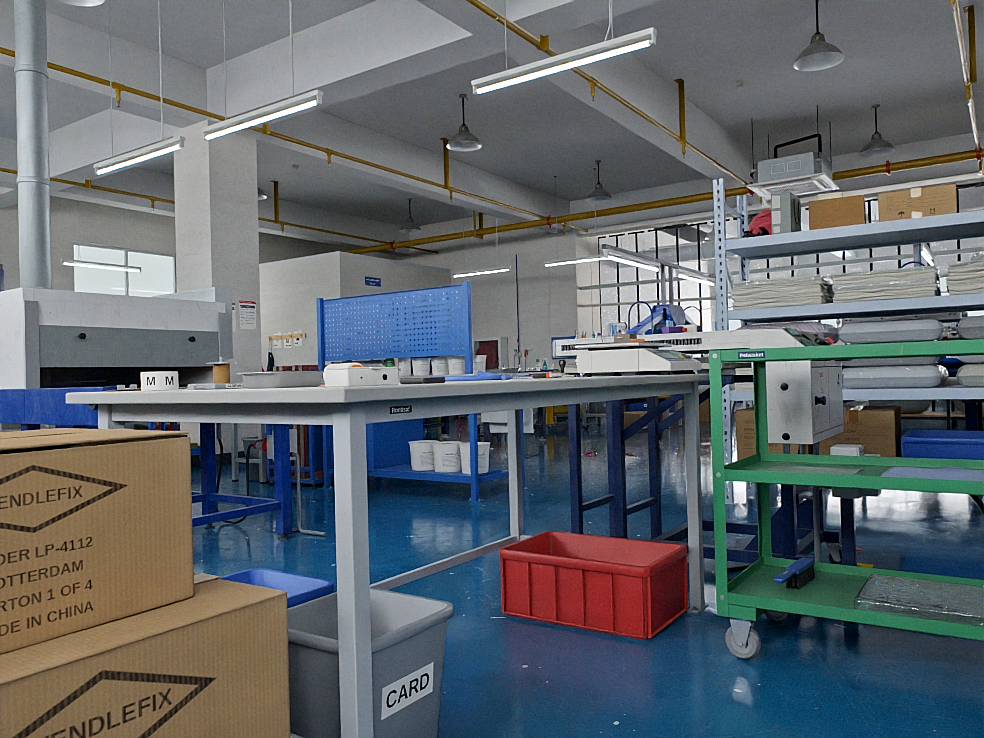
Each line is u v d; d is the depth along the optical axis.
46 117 4.168
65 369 5.369
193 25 6.947
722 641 2.335
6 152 9.910
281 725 1.155
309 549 3.768
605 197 11.865
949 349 1.861
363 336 5.620
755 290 4.625
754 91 8.979
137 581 1.072
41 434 1.147
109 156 8.959
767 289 4.587
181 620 1.041
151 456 1.096
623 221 13.808
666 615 2.485
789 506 2.769
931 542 3.558
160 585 1.102
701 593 2.637
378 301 5.534
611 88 7.393
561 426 11.287
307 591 1.709
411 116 9.516
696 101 9.260
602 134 10.440
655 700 1.929
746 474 2.138
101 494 1.032
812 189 10.181
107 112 8.976
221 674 1.072
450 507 4.874
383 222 15.860
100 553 1.029
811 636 2.357
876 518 4.153
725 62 8.109
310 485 6.080
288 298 14.021
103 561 1.032
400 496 5.385
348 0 6.566
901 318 5.515
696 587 2.639
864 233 4.314
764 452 2.572
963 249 10.884
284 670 1.163
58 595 0.981
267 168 11.655
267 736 1.133
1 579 0.924
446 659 2.248
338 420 1.277
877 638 2.325
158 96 6.952
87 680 0.918
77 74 6.348
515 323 15.008
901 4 6.913
